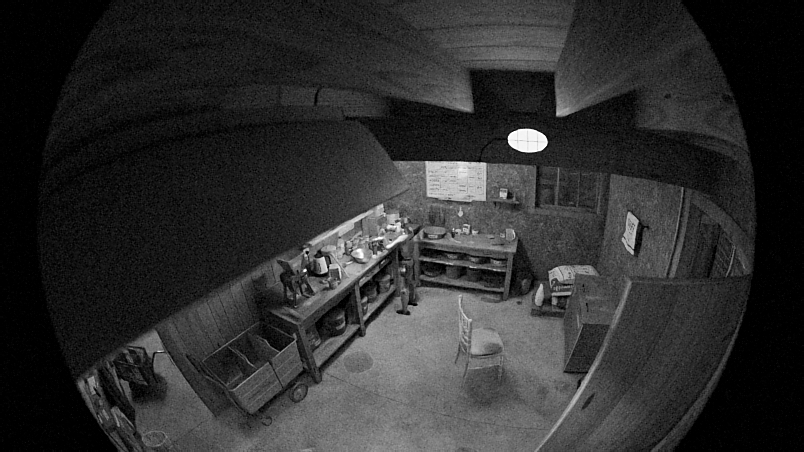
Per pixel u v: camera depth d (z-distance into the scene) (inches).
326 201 17.13
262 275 99.68
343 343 123.56
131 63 3.84
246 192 12.86
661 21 2.22
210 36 6.47
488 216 158.34
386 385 97.91
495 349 88.16
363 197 20.15
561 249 142.79
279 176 15.03
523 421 71.13
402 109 55.04
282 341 91.59
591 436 21.02
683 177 29.73
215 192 11.42
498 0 14.18
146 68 4.56
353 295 120.93
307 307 96.38
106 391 33.40
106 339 4.26
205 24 6.03
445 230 159.51
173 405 65.90
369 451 67.24
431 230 166.62
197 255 9.56
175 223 9.16
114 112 10.51
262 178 14.04
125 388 55.97
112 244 6.13
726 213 16.53
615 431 18.86
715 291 9.73
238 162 13.28
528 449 58.32
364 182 21.05
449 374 101.16
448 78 30.53
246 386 65.24
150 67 4.70
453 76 32.40
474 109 44.43
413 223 182.04
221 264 10.34
